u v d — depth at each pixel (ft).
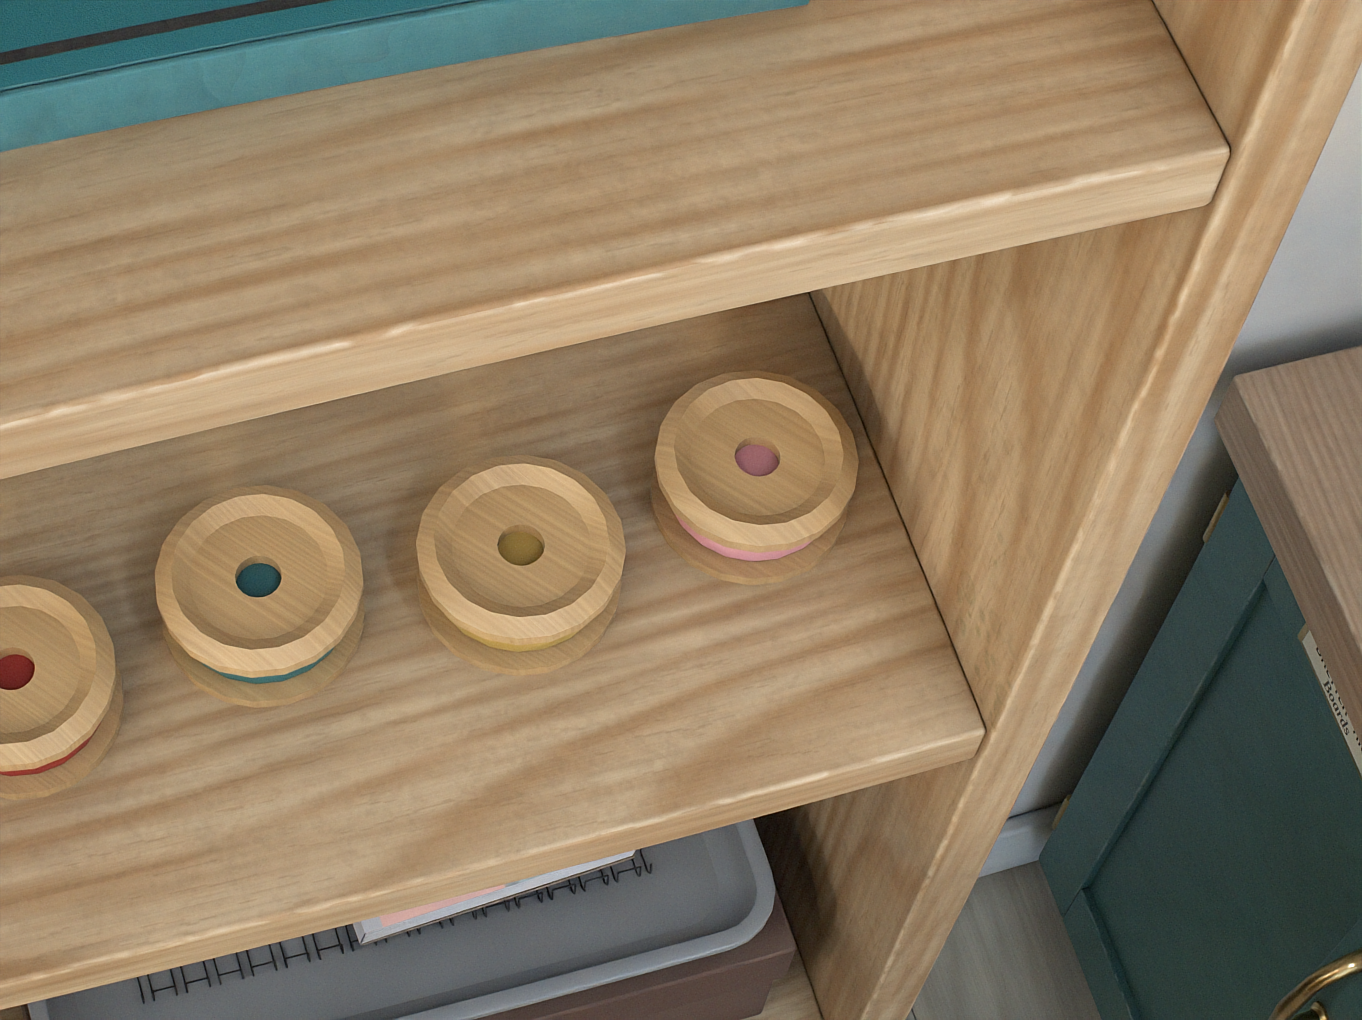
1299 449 4.262
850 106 1.705
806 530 2.511
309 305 1.598
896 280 2.467
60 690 2.374
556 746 2.473
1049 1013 6.169
